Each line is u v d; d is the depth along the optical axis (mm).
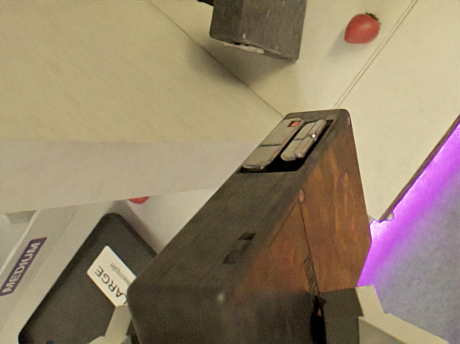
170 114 319
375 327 138
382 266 1323
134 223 505
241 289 118
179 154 301
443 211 1317
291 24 476
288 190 155
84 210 520
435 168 1341
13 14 285
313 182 170
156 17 505
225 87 454
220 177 367
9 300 503
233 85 477
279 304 135
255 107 461
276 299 134
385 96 476
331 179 186
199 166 330
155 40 436
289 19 472
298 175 164
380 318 142
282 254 141
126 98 295
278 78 500
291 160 173
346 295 154
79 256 498
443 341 129
